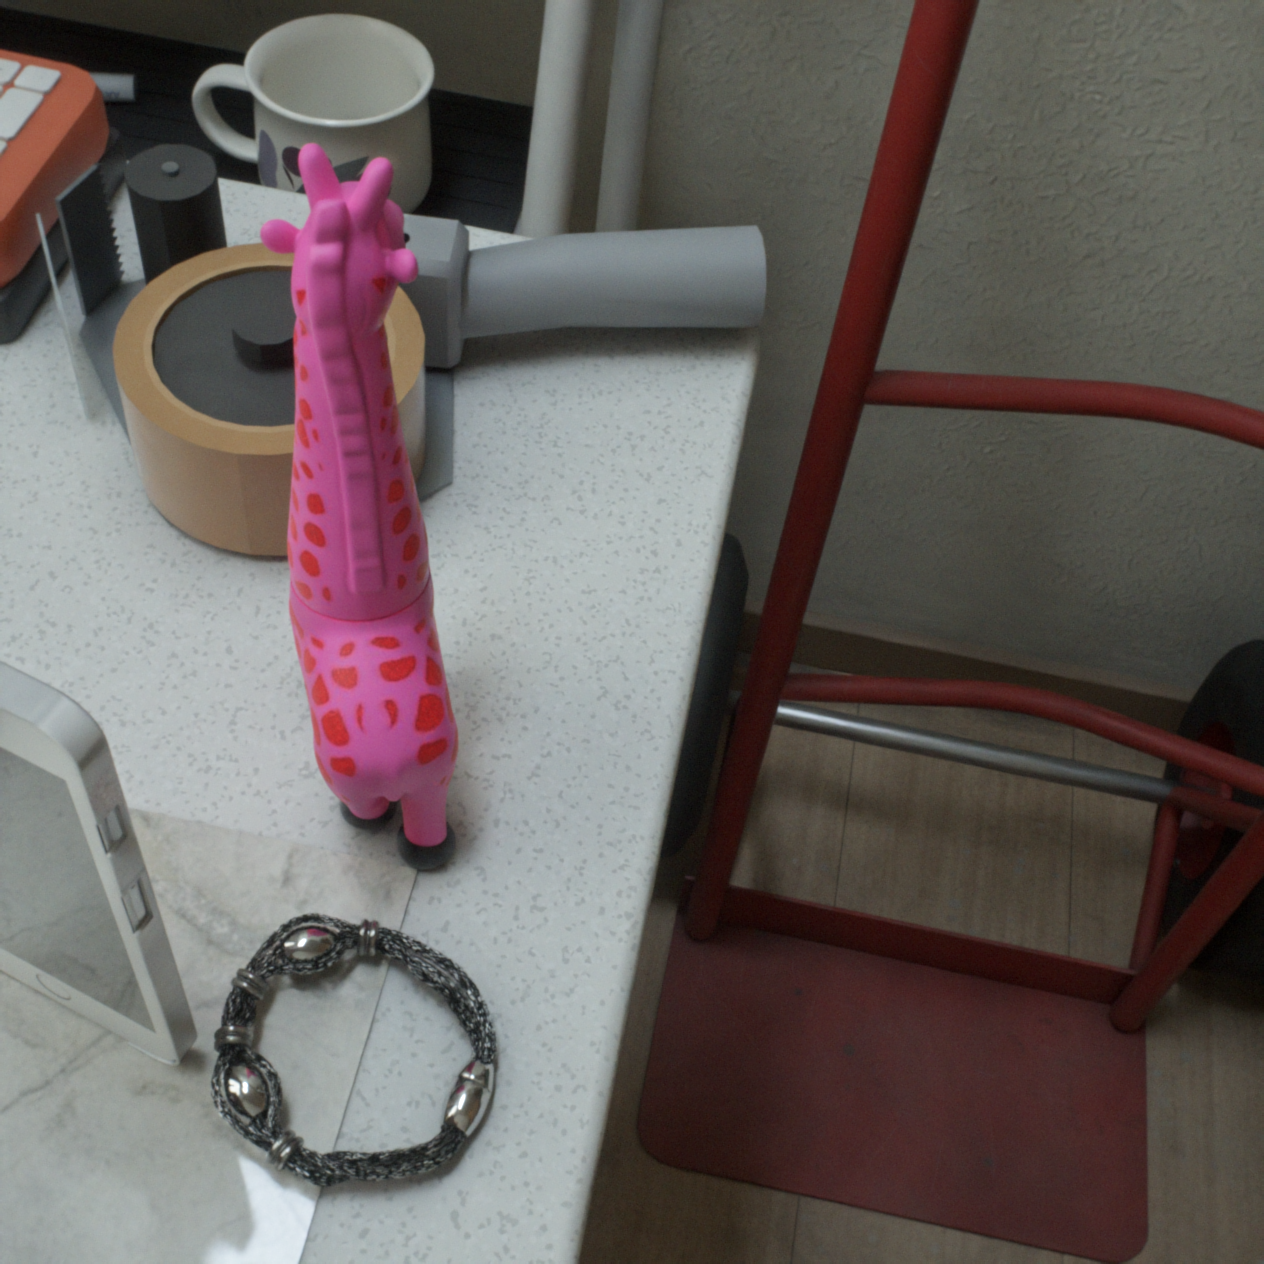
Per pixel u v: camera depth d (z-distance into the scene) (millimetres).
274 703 502
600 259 580
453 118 894
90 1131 417
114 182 636
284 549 530
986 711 1443
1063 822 1379
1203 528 1253
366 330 368
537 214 770
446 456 568
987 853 1355
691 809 1182
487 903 467
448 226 565
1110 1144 1206
